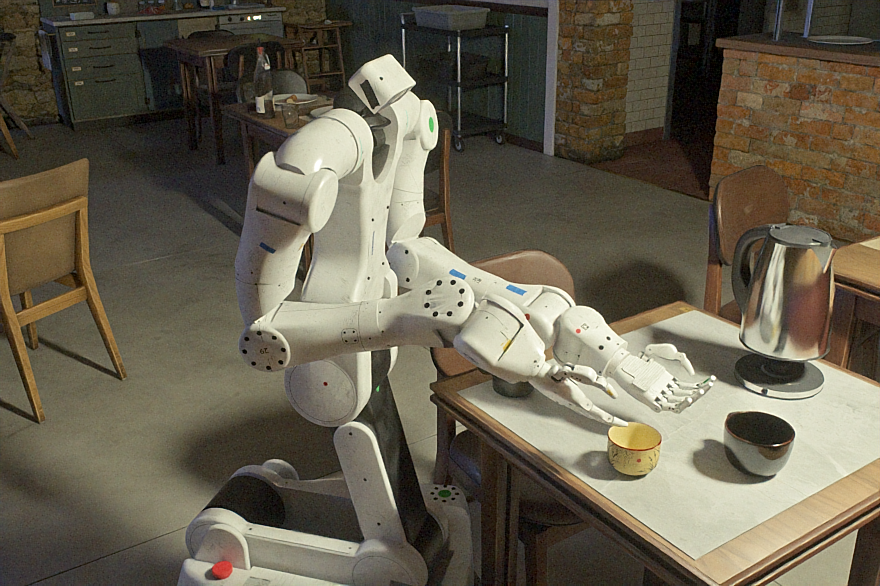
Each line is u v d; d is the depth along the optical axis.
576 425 1.533
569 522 1.787
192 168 6.213
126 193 5.648
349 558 1.698
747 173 2.717
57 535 2.459
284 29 8.650
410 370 3.340
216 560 1.769
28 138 7.197
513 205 5.279
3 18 7.265
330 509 1.885
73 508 2.573
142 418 3.041
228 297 4.028
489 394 1.639
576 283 4.121
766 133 4.871
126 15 7.411
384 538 1.699
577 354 1.514
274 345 1.365
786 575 2.264
